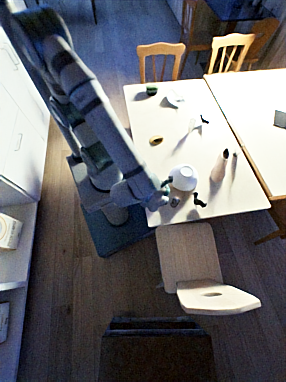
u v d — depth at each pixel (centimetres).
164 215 90.1
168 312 132.3
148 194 46.5
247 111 125.6
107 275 143.2
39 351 120.9
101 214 135.9
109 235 128.6
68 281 140.8
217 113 126.0
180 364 86.4
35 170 162.0
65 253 150.5
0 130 122.2
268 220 166.9
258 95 134.2
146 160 105.9
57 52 35.3
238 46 228.2
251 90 136.9
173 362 86.7
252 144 111.4
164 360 87.0
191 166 96.1
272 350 123.1
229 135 116.4
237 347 123.5
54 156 197.6
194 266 106.0
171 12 380.1
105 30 337.5
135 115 123.8
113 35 328.9
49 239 155.6
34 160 162.7
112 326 115.0
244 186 98.7
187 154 108.5
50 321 128.7
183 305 68.2
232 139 114.8
